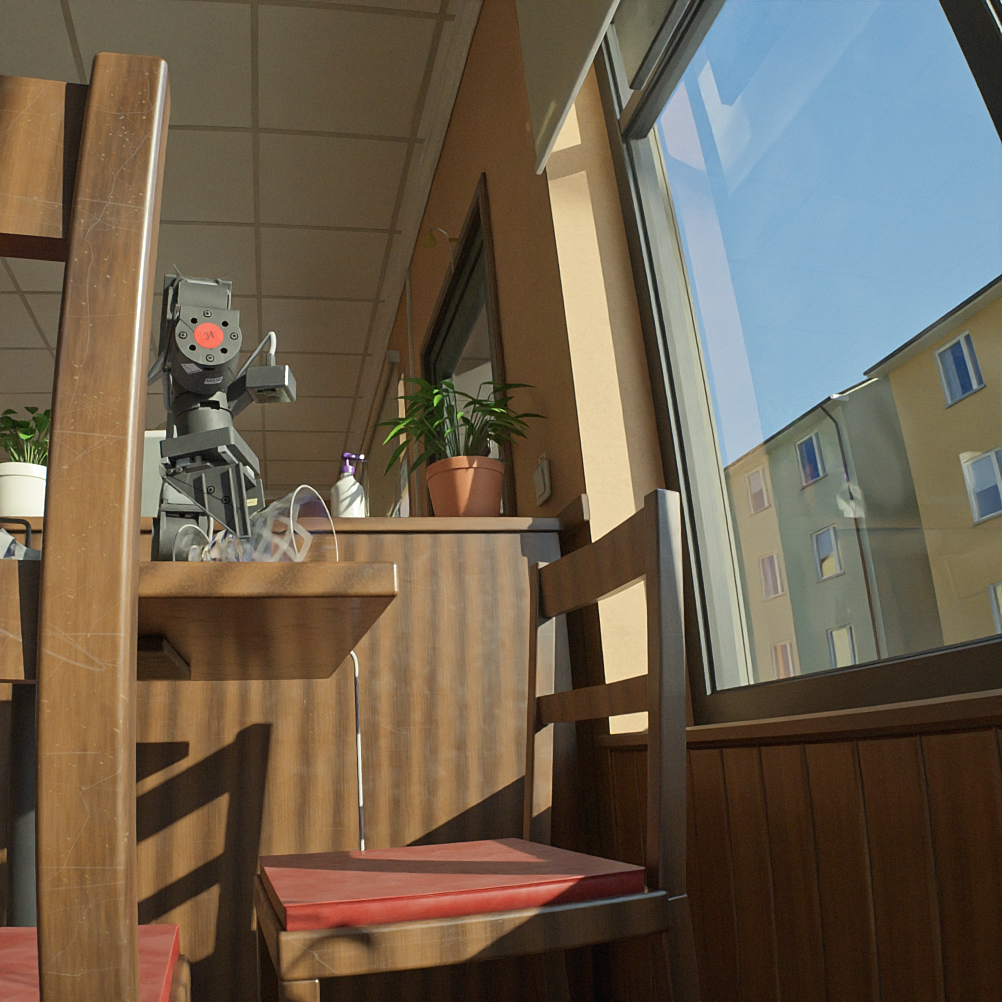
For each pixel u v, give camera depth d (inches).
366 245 145.24
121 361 10.72
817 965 32.45
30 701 32.83
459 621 59.99
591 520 60.76
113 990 9.23
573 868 31.59
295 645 34.40
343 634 31.83
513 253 81.62
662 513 34.87
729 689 54.10
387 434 167.11
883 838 29.19
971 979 23.89
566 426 66.74
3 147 11.04
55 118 11.44
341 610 26.51
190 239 139.93
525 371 77.93
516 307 80.76
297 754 55.29
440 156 119.20
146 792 52.80
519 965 53.52
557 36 62.56
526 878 29.99
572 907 28.87
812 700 43.93
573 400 65.09
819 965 32.33
